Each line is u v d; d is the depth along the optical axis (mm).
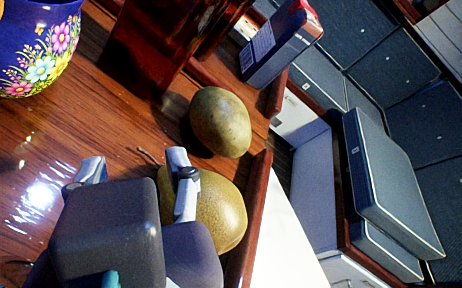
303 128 1725
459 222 1217
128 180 76
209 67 452
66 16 181
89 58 313
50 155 235
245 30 554
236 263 270
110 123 287
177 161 158
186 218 113
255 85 496
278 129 1779
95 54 321
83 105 279
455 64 1843
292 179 1690
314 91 1568
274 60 452
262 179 344
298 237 551
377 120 1906
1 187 201
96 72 309
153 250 60
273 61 453
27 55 182
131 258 58
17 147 221
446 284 1117
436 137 1573
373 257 1123
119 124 293
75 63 298
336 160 1428
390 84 1948
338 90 1715
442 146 1508
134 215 61
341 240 1095
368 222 1103
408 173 1420
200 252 79
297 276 496
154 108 334
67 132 254
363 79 1964
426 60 1806
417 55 1798
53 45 191
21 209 202
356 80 1979
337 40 1842
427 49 1755
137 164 282
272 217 534
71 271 56
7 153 215
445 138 1527
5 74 187
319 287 515
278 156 1781
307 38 420
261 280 444
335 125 1633
